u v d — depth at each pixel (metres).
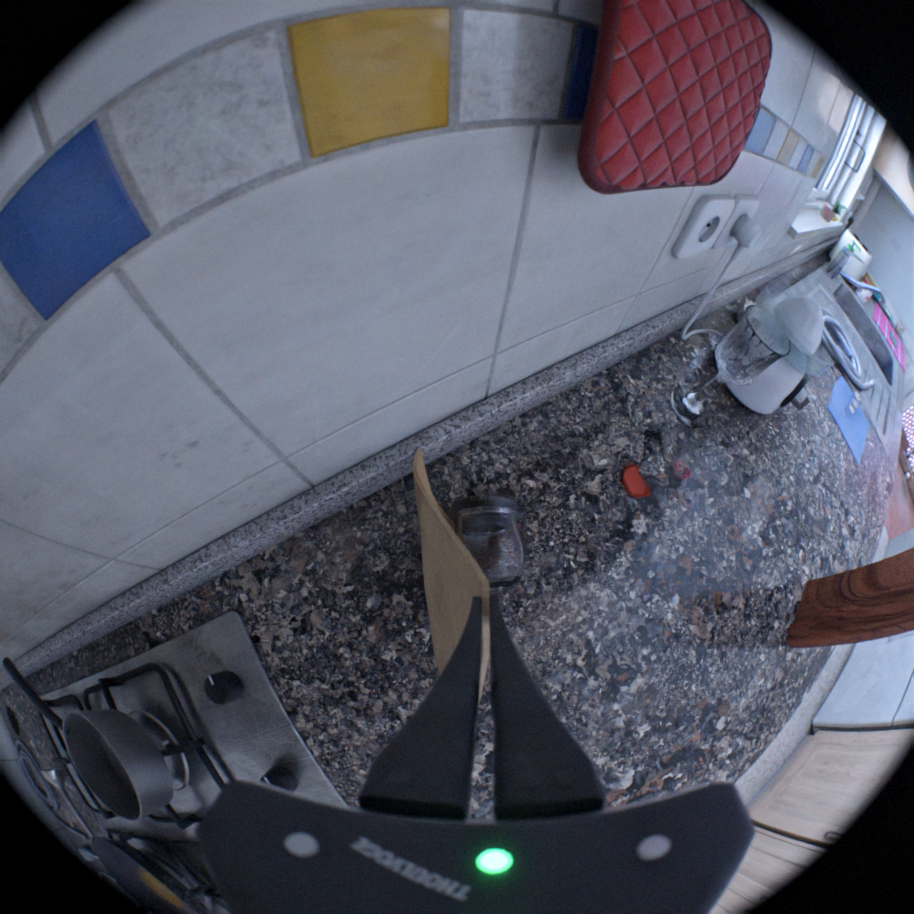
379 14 0.059
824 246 0.705
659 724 0.291
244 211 0.110
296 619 0.338
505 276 0.231
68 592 0.218
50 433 0.116
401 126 0.110
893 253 0.532
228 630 0.323
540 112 0.125
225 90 0.063
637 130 0.119
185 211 0.094
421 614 0.346
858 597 0.219
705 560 0.365
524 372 0.383
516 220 0.189
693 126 0.122
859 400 0.461
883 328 0.649
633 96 0.098
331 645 0.330
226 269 0.127
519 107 0.120
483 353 0.306
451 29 0.074
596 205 0.204
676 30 0.056
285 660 0.321
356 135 0.106
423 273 0.193
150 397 0.152
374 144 0.114
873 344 0.674
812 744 0.675
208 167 0.085
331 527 0.378
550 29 0.079
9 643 0.174
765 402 0.411
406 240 0.167
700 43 0.060
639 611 0.345
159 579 0.298
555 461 0.412
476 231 0.184
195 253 0.111
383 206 0.143
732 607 0.340
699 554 0.368
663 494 0.397
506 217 0.184
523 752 0.065
